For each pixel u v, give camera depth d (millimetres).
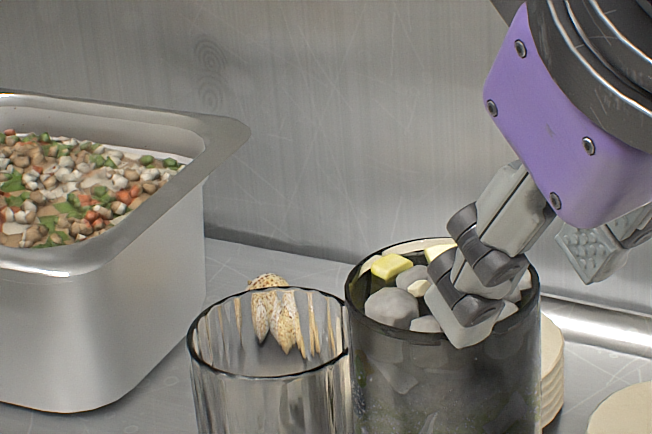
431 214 794
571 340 732
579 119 315
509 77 333
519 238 369
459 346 422
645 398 676
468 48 740
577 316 735
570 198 331
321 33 775
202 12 803
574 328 734
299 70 791
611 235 426
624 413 667
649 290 755
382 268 518
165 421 704
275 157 824
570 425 673
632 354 718
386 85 771
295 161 819
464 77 748
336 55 776
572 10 302
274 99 807
